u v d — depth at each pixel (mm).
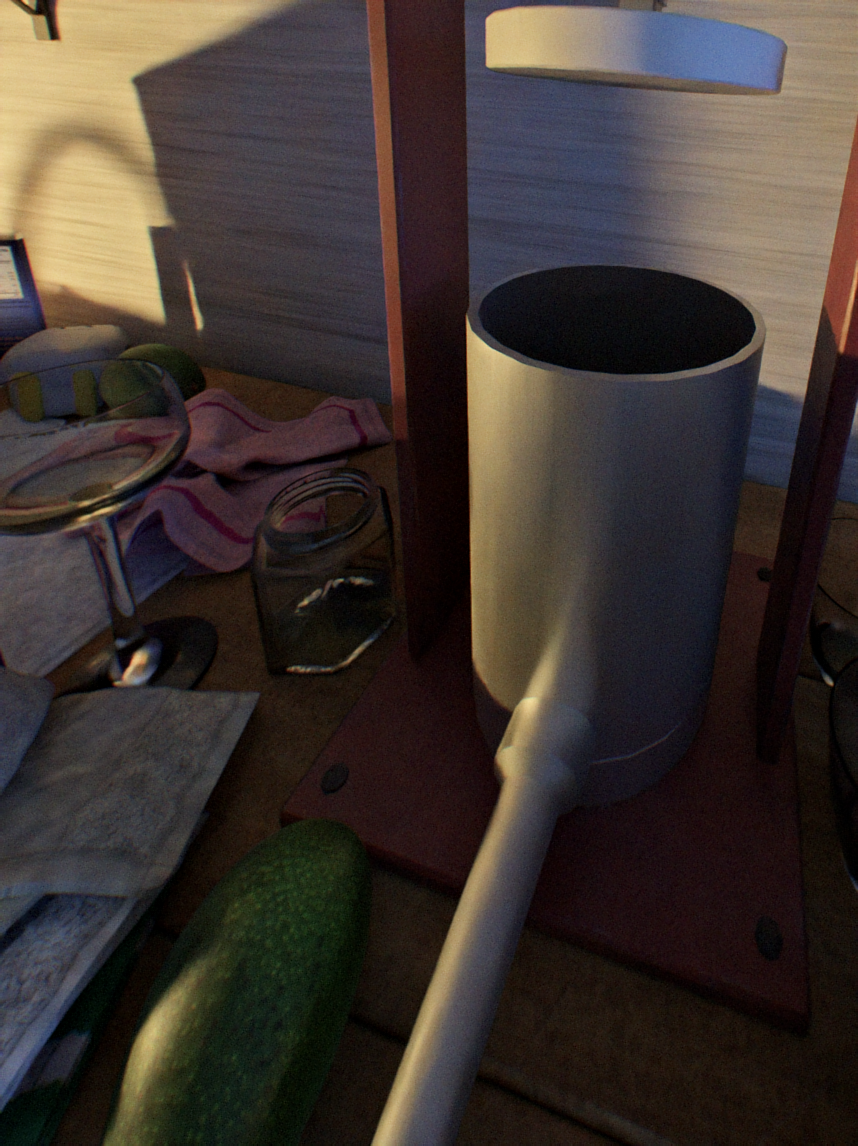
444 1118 145
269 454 441
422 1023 159
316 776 257
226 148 565
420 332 266
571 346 332
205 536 371
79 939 186
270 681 306
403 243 244
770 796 264
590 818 250
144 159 593
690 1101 187
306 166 549
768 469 525
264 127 548
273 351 627
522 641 233
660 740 256
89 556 372
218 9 524
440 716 286
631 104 460
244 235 591
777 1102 188
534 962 214
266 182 565
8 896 186
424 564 301
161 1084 151
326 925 182
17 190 649
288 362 626
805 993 205
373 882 232
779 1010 201
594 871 233
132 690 274
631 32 165
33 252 672
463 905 183
